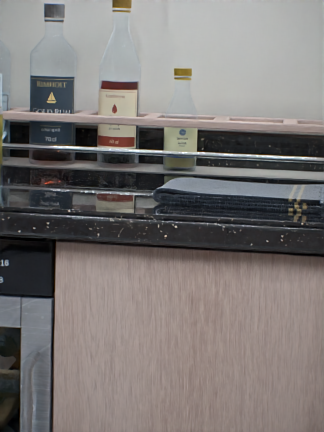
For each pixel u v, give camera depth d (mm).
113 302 1337
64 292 1343
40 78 1719
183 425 1353
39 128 1733
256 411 1338
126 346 1345
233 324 1322
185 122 1682
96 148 1711
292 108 1792
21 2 1818
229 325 1323
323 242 1269
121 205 1363
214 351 1331
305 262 1298
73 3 1807
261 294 1312
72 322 1348
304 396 1327
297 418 1333
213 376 1337
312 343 1314
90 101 1832
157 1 1789
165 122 1686
